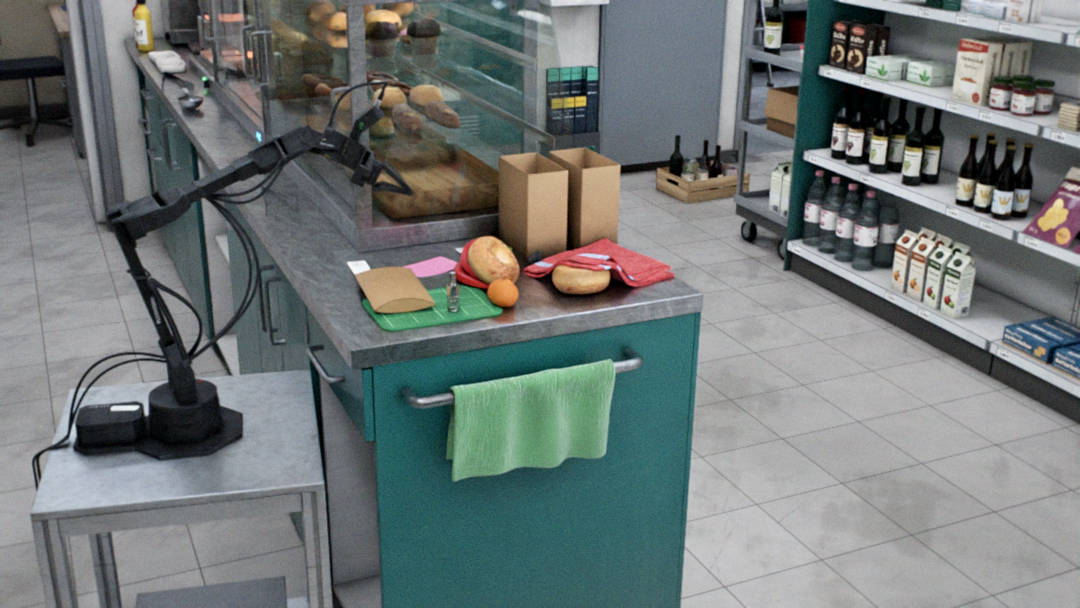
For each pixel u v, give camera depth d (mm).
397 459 2170
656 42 6369
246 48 3279
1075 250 3716
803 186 4998
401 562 2254
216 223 3929
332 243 2593
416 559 2266
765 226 5251
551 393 2165
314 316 2289
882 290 4528
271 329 2711
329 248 2561
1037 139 4220
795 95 5032
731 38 6581
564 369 2181
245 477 2015
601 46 6241
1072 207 3772
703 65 6543
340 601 2667
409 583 2279
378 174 2096
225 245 3842
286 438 2150
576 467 2351
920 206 4831
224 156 3303
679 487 2486
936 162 4423
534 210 2469
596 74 6168
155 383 2361
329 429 2566
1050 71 4123
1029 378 3941
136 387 2343
